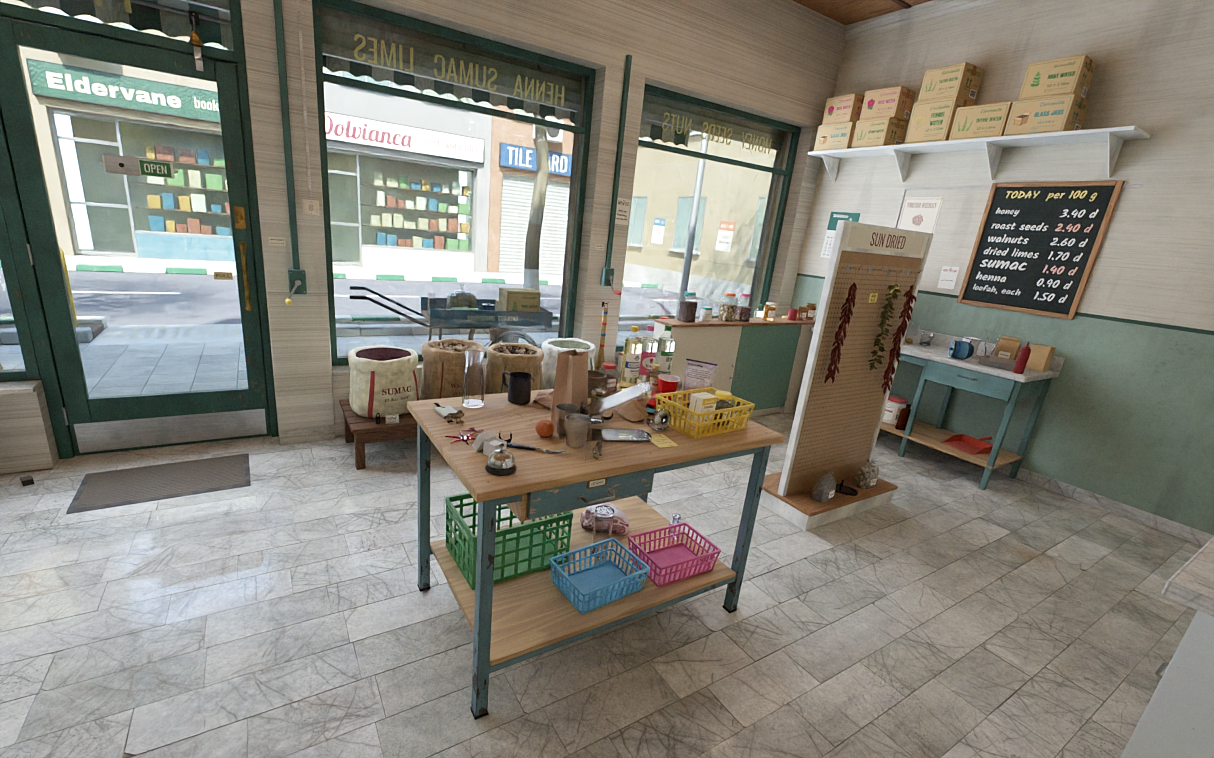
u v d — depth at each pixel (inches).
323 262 122.72
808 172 196.03
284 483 112.20
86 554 85.17
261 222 114.30
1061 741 68.05
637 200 624.20
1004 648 83.74
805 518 112.37
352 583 84.36
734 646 78.81
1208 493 121.57
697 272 548.61
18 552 84.16
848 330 111.71
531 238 287.75
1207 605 39.95
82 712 59.81
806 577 97.05
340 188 554.38
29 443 106.41
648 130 240.24
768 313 174.63
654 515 98.16
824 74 185.52
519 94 146.62
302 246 119.59
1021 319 148.95
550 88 151.18
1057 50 137.91
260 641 71.66
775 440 75.89
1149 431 128.96
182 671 66.09
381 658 70.80
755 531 110.98
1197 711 41.15
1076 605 96.39
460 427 68.62
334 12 121.01
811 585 94.86
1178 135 121.18
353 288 188.39
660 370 93.96
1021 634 87.33
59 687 62.52
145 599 77.06
